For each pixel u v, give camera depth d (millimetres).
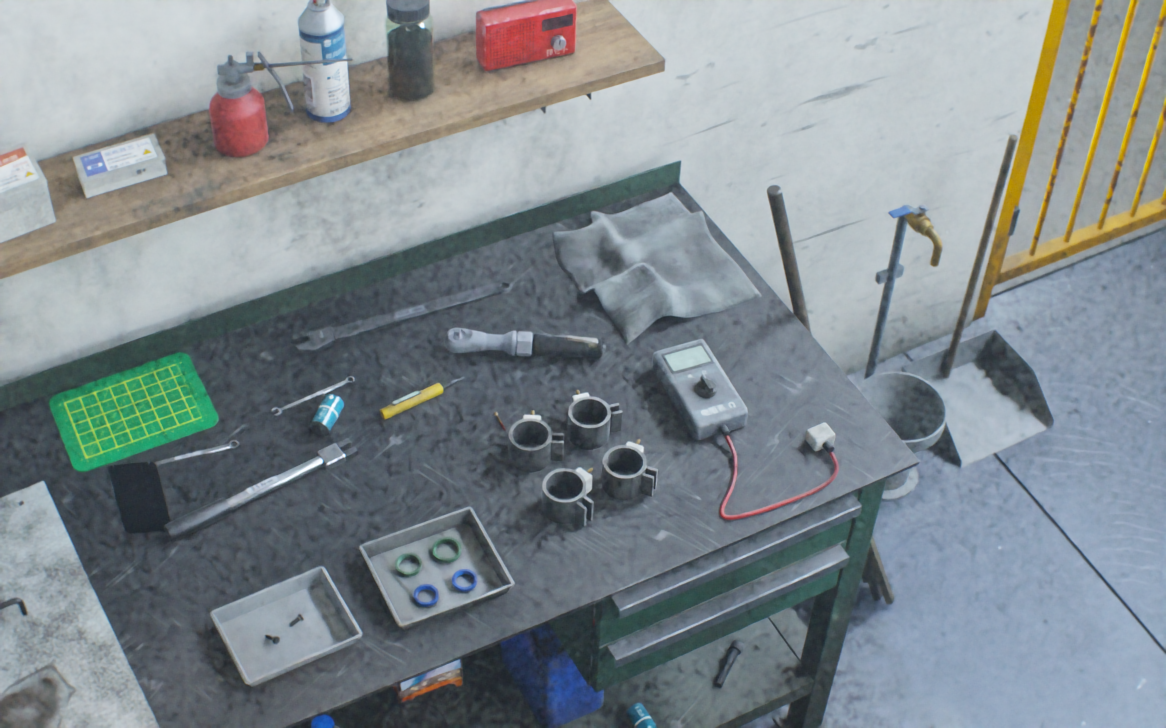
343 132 2348
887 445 2518
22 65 2178
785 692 2902
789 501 2430
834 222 3318
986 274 3752
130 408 2525
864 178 3269
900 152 3270
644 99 2821
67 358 2572
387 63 2396
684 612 2515
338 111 2354
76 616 2246
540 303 2715
